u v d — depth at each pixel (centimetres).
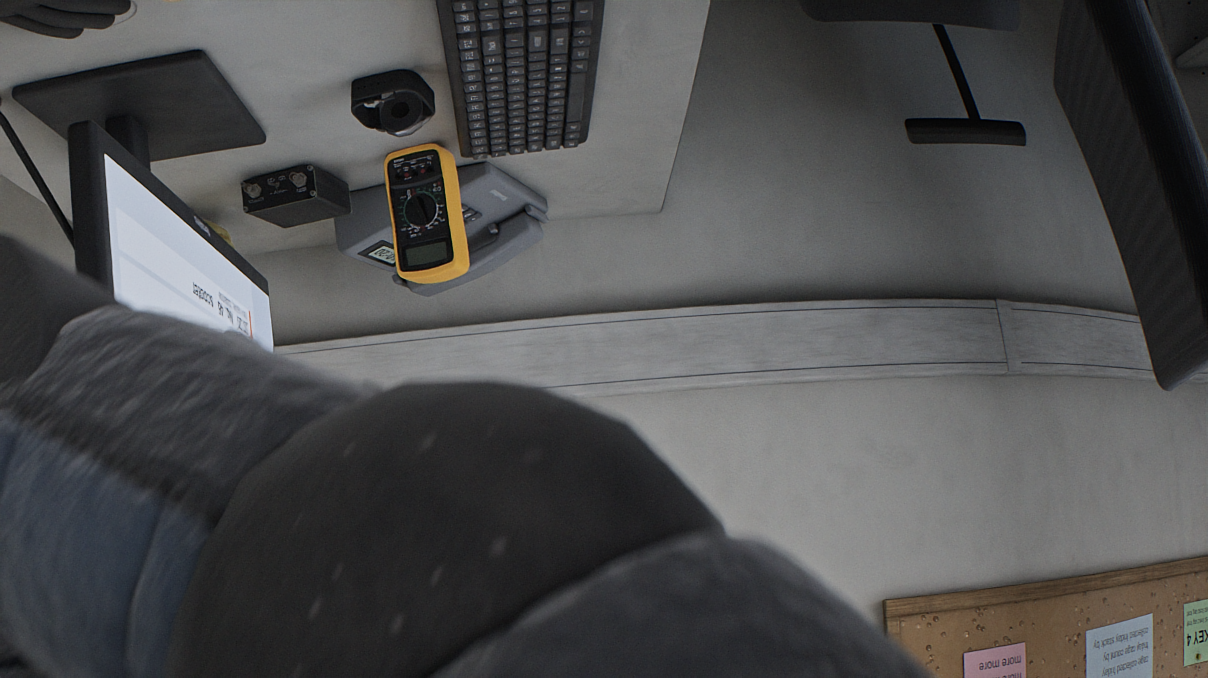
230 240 146.1
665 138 121.3
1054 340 129.7
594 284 154.5
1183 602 122.9
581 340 150.5
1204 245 69.6
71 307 6.0
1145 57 70.6
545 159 129.6
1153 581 126.0
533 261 156.7
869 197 142.8
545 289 156.3
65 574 5.2
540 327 151.8
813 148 145.0
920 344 137.3
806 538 147.2
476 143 117.0
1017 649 136.1
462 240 124.1
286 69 102.7
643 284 152.7
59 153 120.2
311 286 164.7
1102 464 131.2
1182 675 122.8
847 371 140.6
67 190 132.4
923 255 140.7
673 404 152.0
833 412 145.7
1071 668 132.8
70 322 5.9
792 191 146.3
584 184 139.0
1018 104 131.7
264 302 130.9
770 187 147.2
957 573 140.6
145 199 92.6
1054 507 135.0
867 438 144.4
